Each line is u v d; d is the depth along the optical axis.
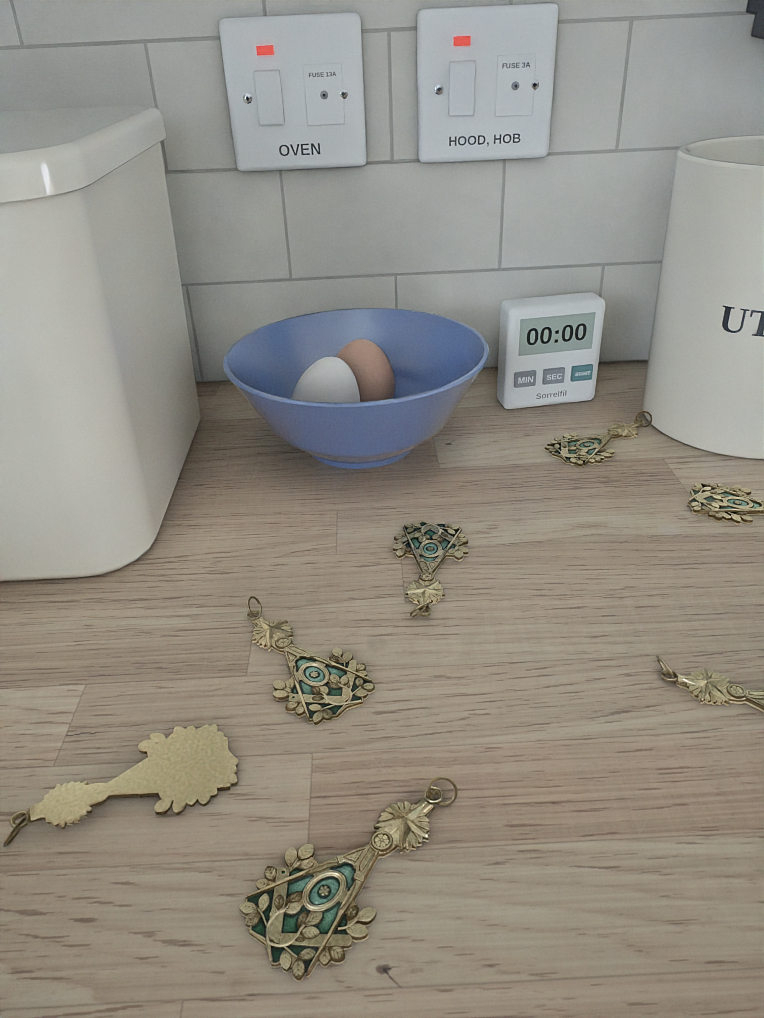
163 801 0.266
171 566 0.392
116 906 0.240
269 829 0.261
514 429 0.506
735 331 0.426
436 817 0.262
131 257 0.377
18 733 0.301
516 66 0.478
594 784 0.271
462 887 0.241
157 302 0.423
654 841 0.251
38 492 0.354
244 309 0.564
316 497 0.443
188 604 0.365
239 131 0.493
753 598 0.352
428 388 0.510
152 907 0.239
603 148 0.514
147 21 0.468
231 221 0.531
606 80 0.493
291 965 0.221
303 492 0.449
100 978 0.222
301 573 0.382
